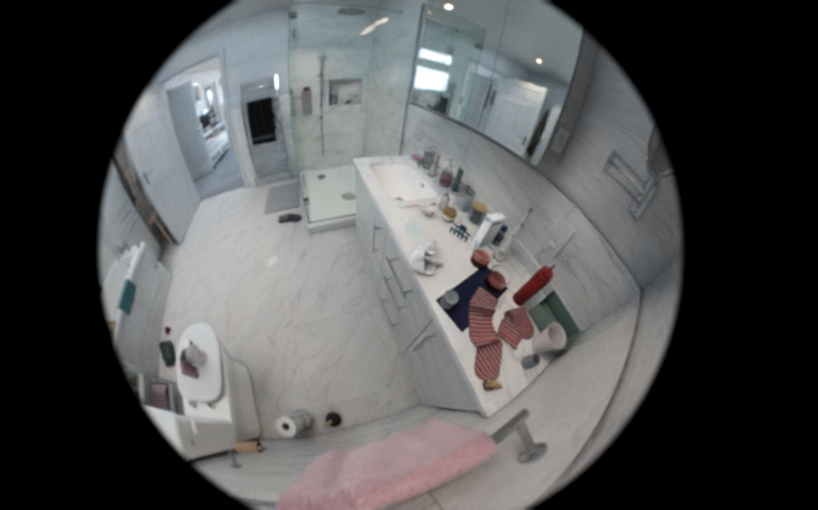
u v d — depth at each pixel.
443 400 0.641
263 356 1.051
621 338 0.191
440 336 0.585
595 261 0.409
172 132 1.128
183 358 0.509
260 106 1.539
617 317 0.280
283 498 0.070
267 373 0.981
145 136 0.642
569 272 0.515
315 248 1.740
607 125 0.251
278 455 0.408
